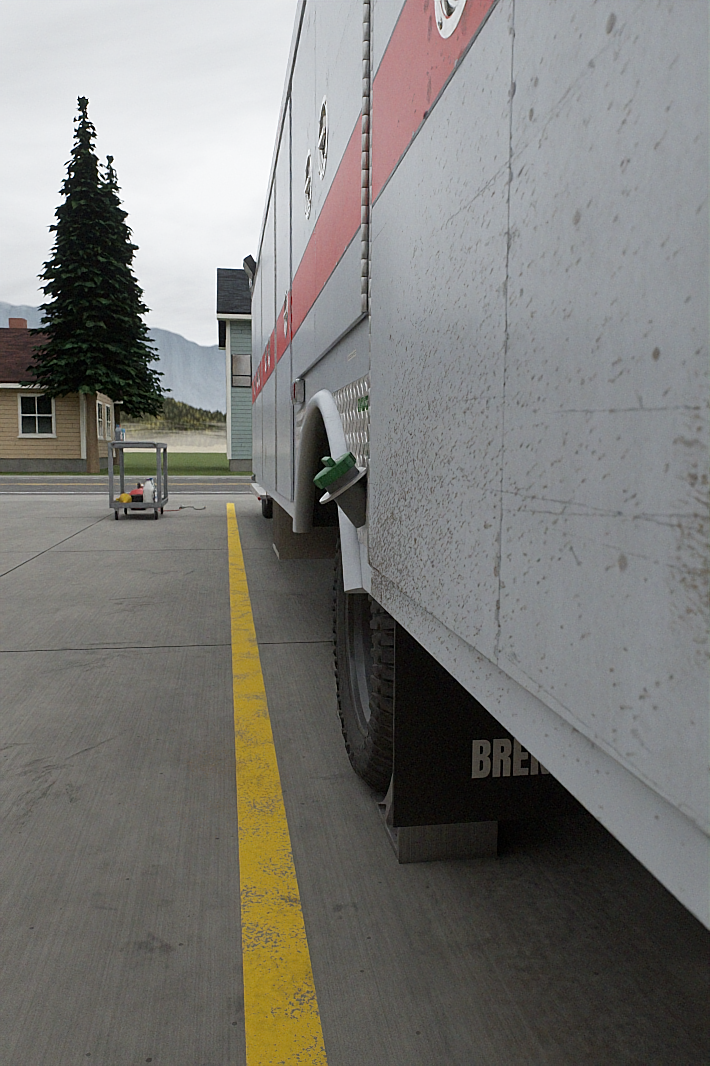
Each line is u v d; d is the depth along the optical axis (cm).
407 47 89.0
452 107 72.1
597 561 44.9
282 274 280.2
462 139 69.2
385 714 157.5
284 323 271.6
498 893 139.5
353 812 170.4
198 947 123.8
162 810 170.8
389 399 100.9
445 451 75.6
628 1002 112.0
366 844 156.6
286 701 245.6
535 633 54.0
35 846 155.0
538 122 52.6
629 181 40.9
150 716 231.1
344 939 126.1
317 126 173.5
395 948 123.9
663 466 38.0
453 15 70.7
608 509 43.5
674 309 37.0
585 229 45.9
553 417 50.7
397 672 130.7
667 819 40.6
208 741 211.5
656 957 122.0
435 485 79.3
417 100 84.7
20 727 221.3
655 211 38.5
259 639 326.1
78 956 121.5
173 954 122.1
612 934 127.8
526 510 55.4
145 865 148.2
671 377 37.3
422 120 82.7
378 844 156.6
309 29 187.1
